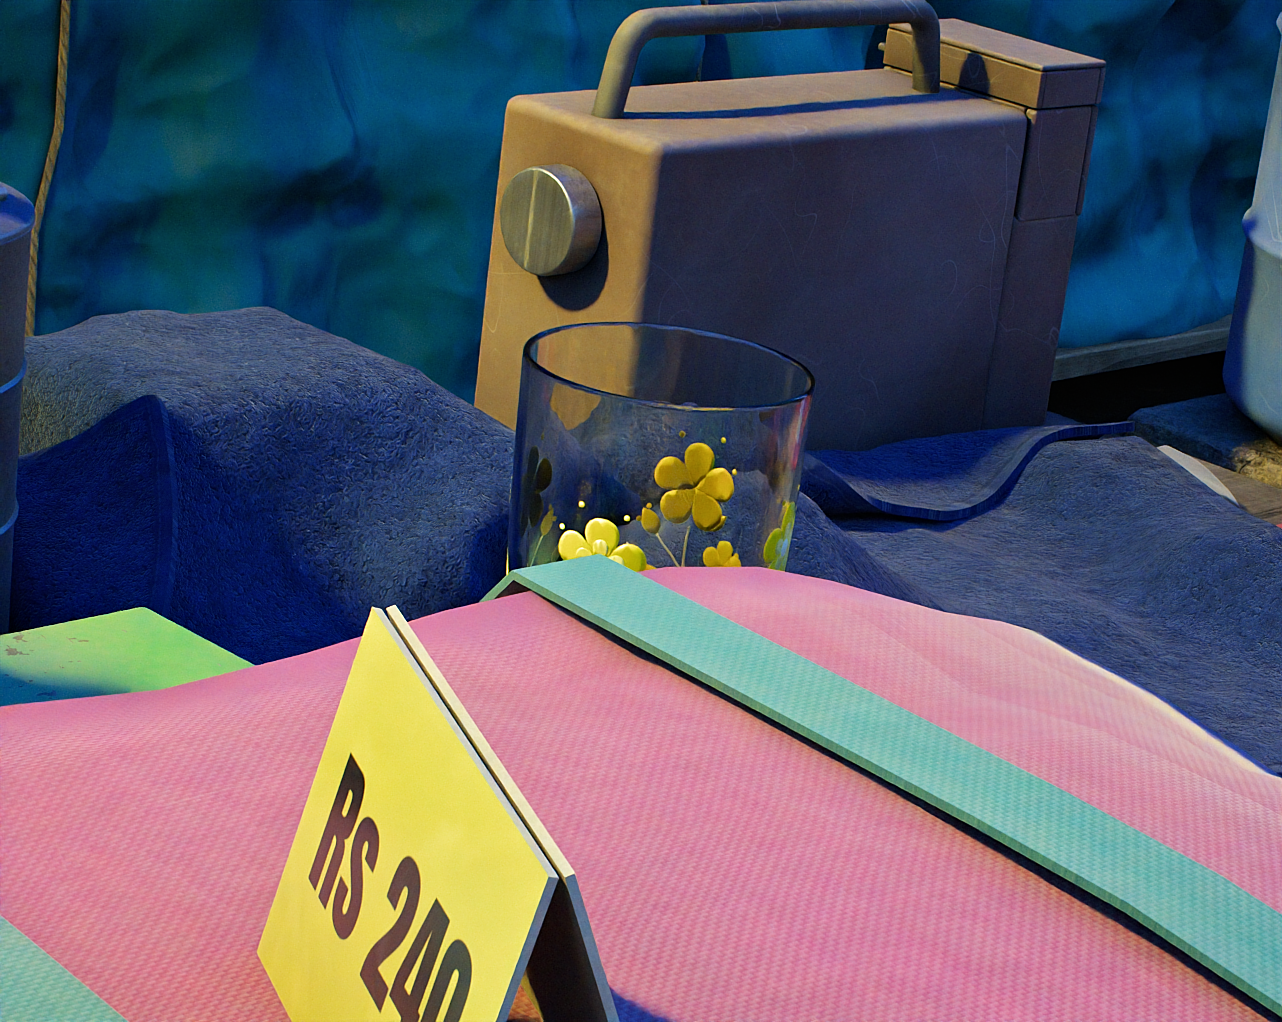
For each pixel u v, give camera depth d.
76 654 0.964
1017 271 1.461
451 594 1.164
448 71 2.975
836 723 0.507
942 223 1.412
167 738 0.486
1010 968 0.448
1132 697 0.568
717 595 0.563
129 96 2.779
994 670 0.560
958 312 1.441
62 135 2.690
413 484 1.182
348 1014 0.399
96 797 0.467
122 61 2.757
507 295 1.345
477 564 1.171
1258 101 3.945
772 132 1.323
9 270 1.015
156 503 1.103
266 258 2.898
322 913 0.412
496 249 1.345
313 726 0.496
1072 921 0.463
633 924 0.448
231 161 2.806
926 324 1.428
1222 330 3.929
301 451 1.161
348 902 0.405
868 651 0.553
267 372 1.173
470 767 0.380
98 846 0.454
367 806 0.405
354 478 1.174
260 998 0.419
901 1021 0.432
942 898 0.465
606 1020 0.368
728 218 1.316
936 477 1.399
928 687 0.547
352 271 2.991
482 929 0.369
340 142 2.872
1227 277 4.023
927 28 1.424
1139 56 3.808
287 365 1.183
